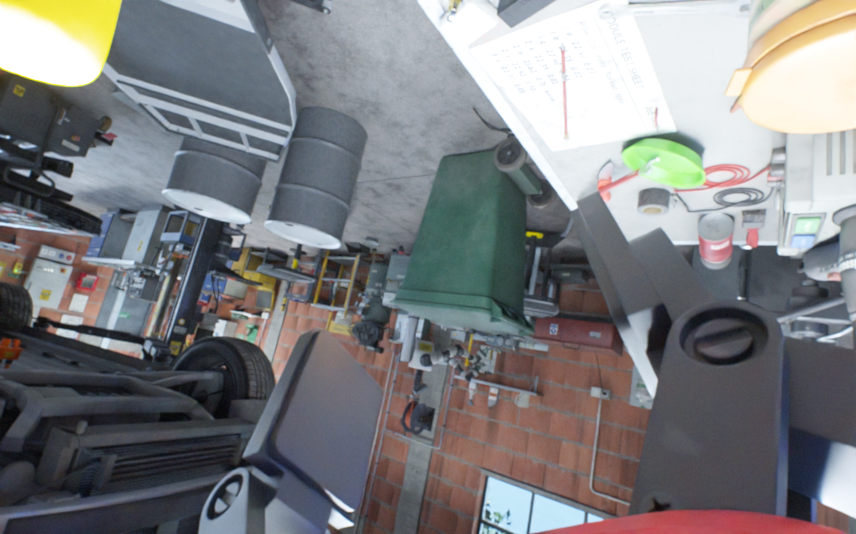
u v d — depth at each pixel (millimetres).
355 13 1800
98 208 7089
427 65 2020
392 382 5553
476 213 2496
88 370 3135
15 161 3369
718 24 493
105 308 8177
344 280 6012
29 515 1273
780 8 330
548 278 4505
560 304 4600
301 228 2549
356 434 114
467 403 4766
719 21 489
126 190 5529
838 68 310
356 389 122
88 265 7812
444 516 4664
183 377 2638
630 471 3822
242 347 2799
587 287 4489
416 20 1767
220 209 2512
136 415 2240
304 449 97
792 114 363
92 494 1534
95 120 3209
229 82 1144
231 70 1087
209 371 2818
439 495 4766
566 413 4258
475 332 4449
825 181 540
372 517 5163
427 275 2544
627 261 69
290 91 1100
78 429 1403
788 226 621
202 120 1350
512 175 2606
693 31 509
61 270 7373
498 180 2512
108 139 3326
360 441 114
